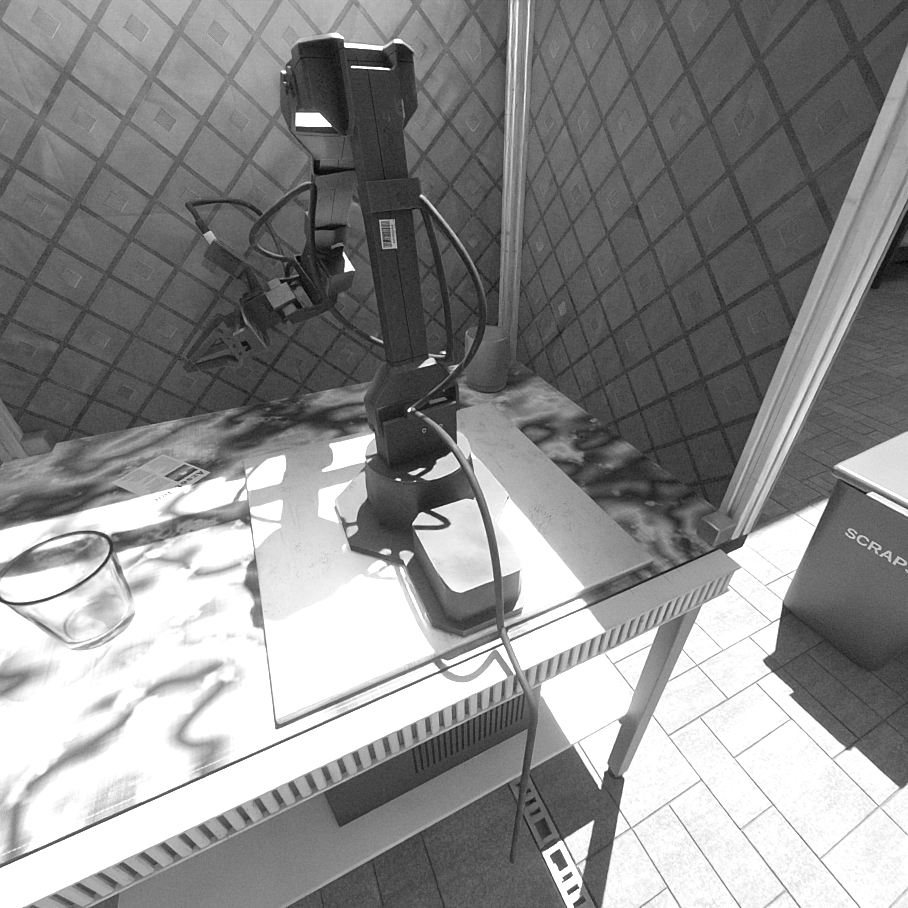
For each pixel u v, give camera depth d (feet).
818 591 3.951
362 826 2.364
